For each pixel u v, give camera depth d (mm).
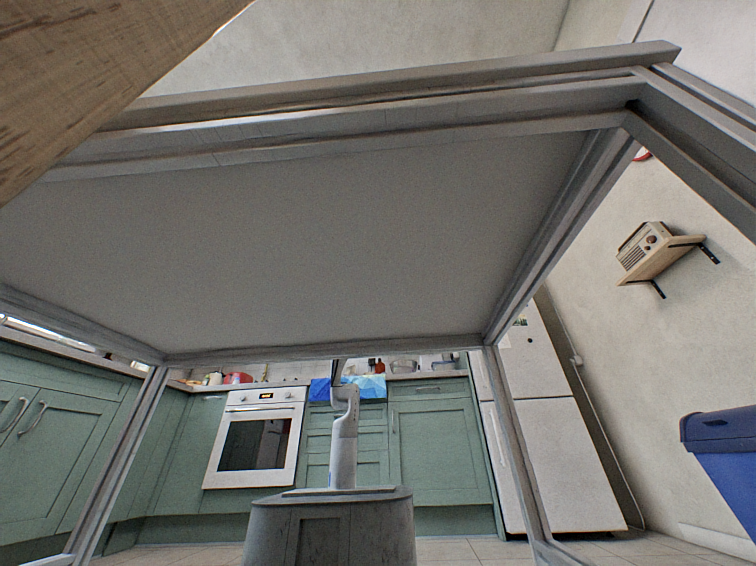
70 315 662
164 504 1648
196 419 1920
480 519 1518
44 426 1226
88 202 397
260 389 1959
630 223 1440
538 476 1476
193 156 300
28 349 1191
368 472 1649
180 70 1989
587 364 1889
